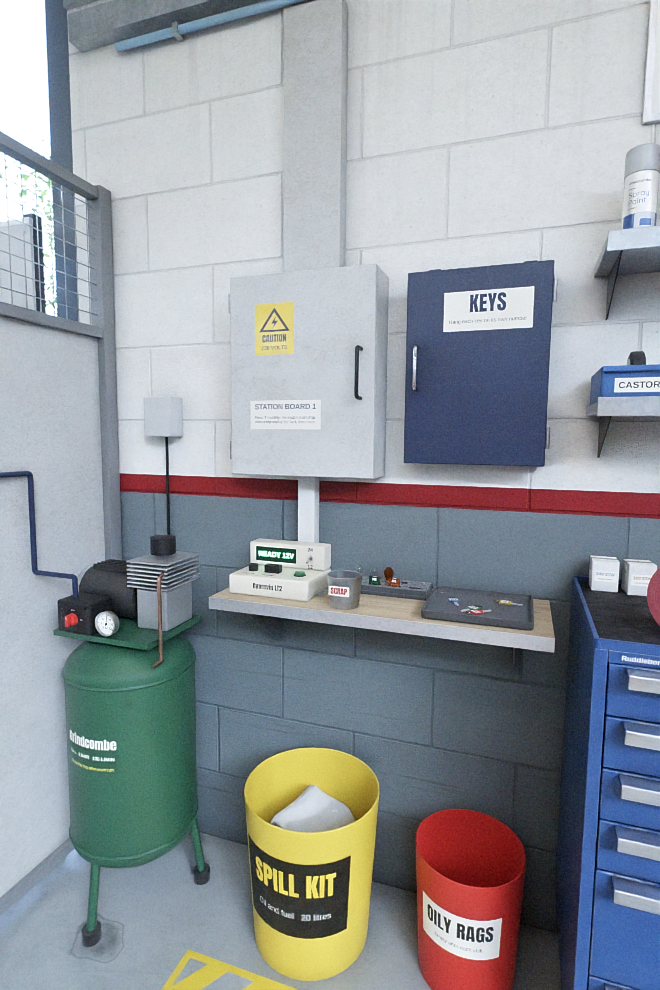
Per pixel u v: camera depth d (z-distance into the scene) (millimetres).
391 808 1577
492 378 1282
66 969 1342
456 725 1490
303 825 1402
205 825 1802
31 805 1535
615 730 924
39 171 1481
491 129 1323
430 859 1440
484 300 1271
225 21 1497
